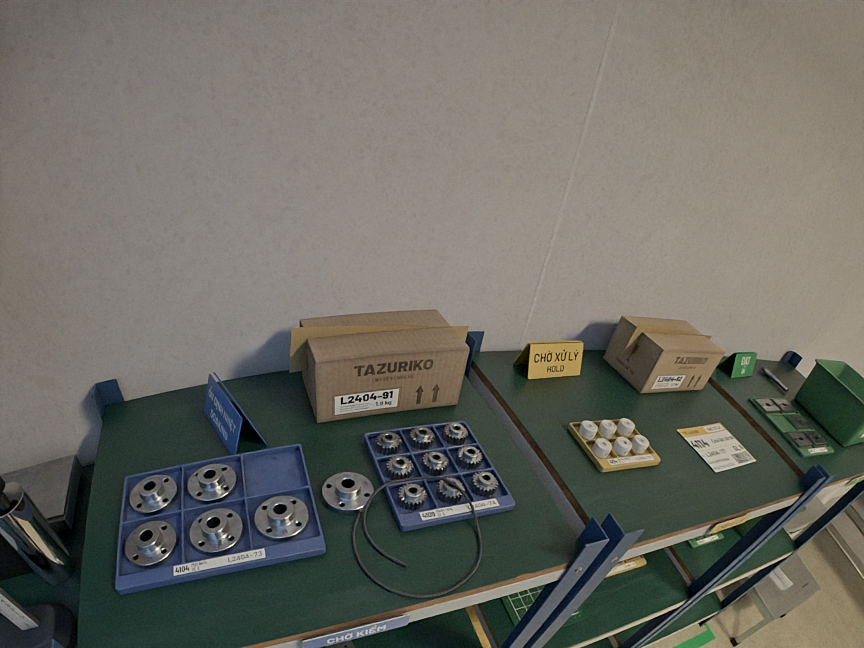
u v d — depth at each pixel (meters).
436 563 0.474
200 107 0.330
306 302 0.583
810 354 1.059
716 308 0.809
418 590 0.453
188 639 0.395
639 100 0.419
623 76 0.388
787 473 0.673
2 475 0.570
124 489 0.476
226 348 0.598
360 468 0.542
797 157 0.507
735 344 0.930
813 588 1.455
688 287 0.742
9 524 0.413
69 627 0.478
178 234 0.440
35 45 0.216
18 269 0.383
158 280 0.478
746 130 0.463
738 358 0.835
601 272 0.673
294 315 0.594
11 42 0.205
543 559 0.492
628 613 0.946
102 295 0.461
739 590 1.413
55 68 0.241
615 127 0.452
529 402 0.665
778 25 0.317
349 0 0.278
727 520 0.593
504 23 0.322
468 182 0.495
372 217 0.506
